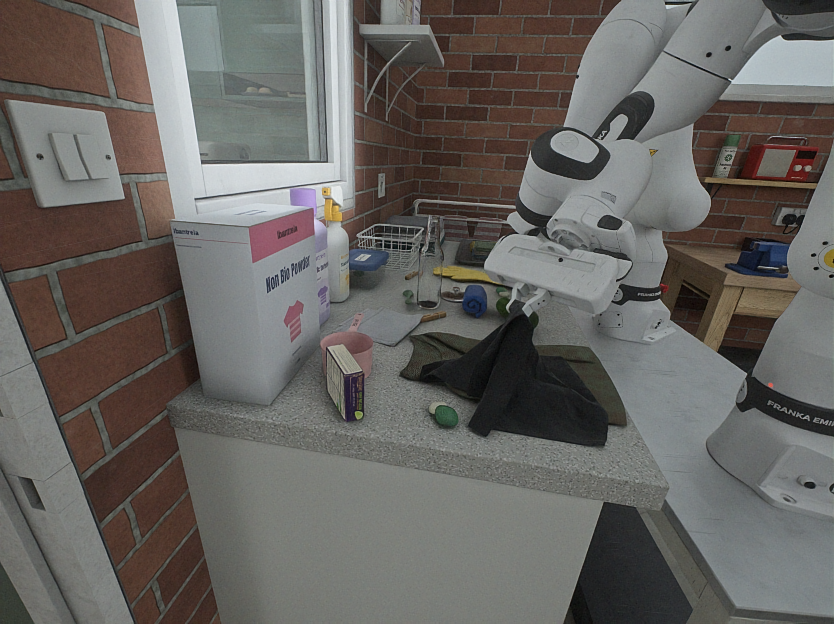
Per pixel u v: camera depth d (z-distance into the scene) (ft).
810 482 1.635
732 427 1.879
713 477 1.816
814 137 5.797
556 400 1.770
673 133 2.633
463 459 1.523
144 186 1.469
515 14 5.867
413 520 1.723
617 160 1.828
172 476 1.794
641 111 1.870
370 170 4.330
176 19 1.631
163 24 1.496
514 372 1.690
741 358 6.003
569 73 6.028
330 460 1.673
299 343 1.989
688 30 1.753
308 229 1.956
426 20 6.092
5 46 1.008
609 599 2.877
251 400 1.724
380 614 2.031
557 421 1.710
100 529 1.461
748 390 1.803
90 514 1.409
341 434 1.585
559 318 2.888
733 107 5.831
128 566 1.600
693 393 2.499
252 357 1.634
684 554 1.543
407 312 2.844
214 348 1.644
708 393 2.508
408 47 3.852
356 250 3.632
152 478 1.674
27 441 1.173
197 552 2.042
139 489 1.611
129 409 1.517
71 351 1.267
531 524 1.610
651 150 2.731
